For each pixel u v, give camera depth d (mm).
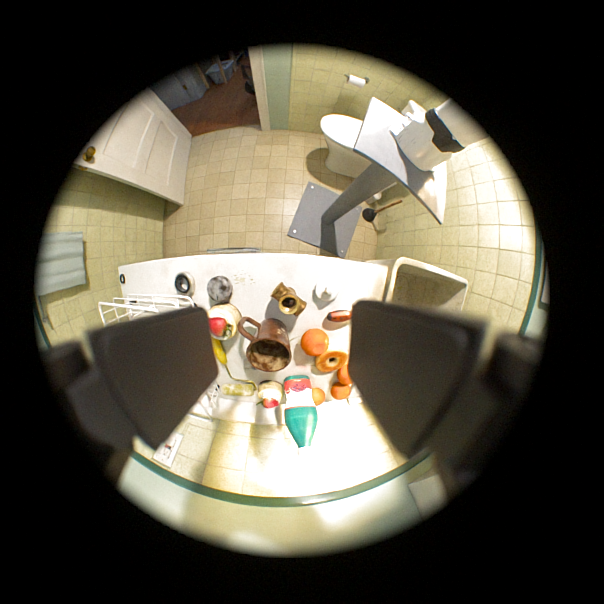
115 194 280
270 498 106
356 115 386
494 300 174
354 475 153
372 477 133
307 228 997
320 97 284
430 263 538
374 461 178
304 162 810
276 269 257
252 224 973
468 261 296
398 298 648
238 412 337
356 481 135
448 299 407
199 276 250
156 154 341
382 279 274
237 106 470
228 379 345
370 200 877
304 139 716
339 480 148
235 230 978
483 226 174
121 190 312
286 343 214
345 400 417
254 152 747
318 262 257
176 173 615
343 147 484
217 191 849
